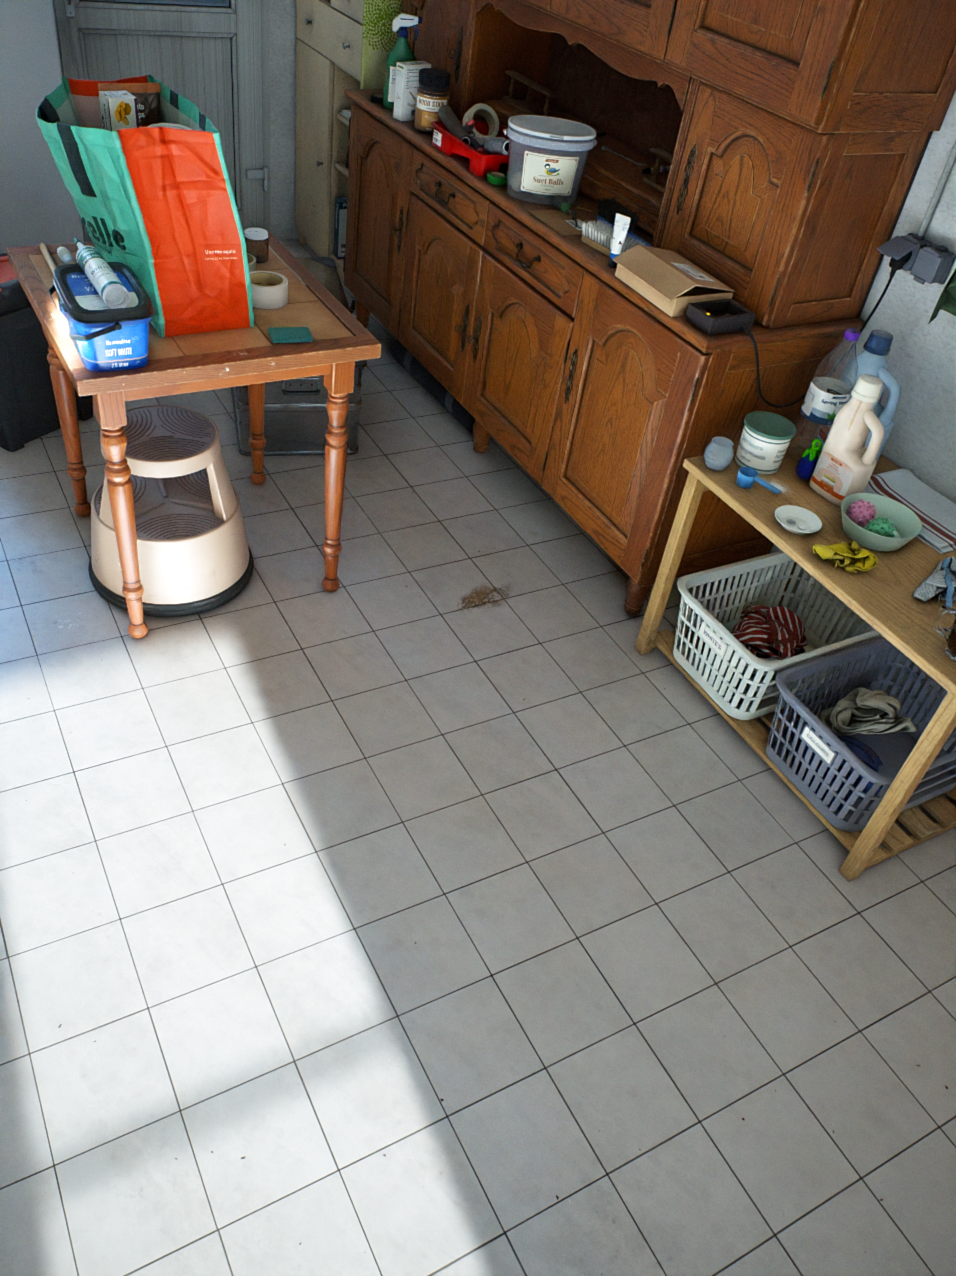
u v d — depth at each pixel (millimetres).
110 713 2325
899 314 2366
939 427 2343
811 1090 1844
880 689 2567
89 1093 1681
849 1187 1721
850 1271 1620
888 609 1990
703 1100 1804
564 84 3225
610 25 2440
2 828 2053
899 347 2387
